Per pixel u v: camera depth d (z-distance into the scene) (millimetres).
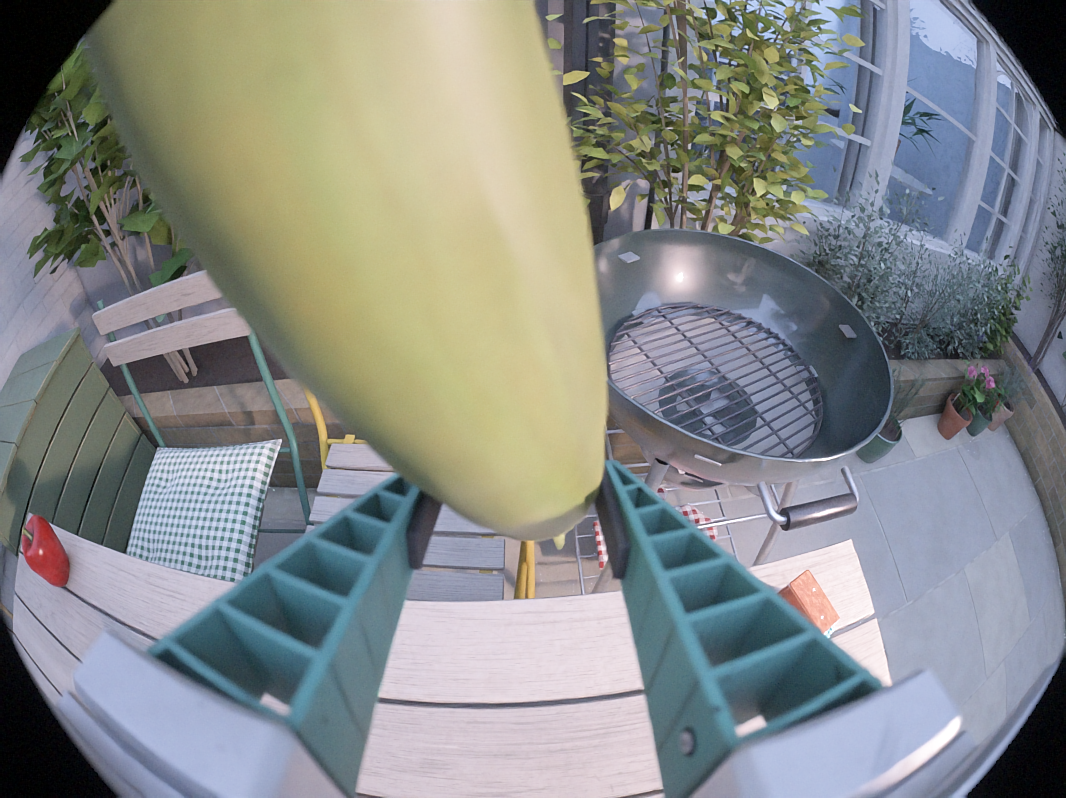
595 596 314
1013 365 1240
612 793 202
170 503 586
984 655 608
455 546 630
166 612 259
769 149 666
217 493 622
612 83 828
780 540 1086
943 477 1167
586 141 839
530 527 66
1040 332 1150
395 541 59
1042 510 905
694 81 569
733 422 642
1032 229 994
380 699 265
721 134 662
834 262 990
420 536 67
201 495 608
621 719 244
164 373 1103
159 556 511
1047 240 894
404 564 64
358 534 63
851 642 259
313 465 1123
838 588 297
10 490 293
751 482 429
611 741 232
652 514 74
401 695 253
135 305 510
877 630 260
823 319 615
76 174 464
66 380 568
